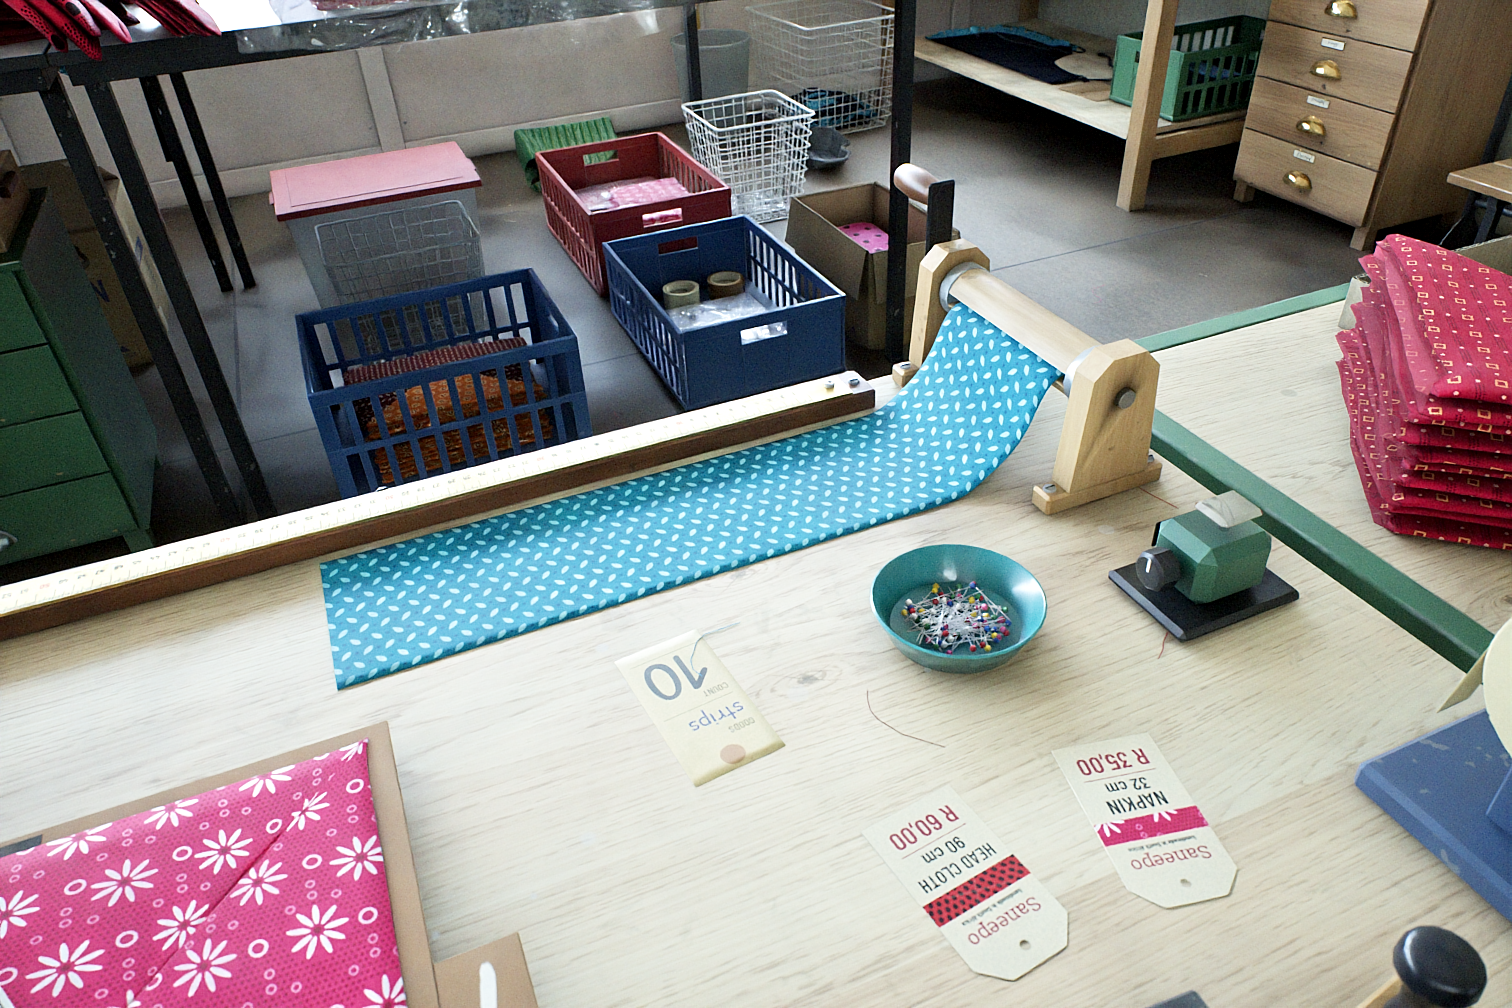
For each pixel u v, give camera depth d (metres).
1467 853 0.438
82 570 0.633
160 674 0.584
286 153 3.714
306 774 0.492
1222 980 0.414
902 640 0.546
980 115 4.089
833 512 0.675
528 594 0.623
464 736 0.536
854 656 0.570
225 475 2.033
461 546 0.665
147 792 0.516
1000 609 0.590
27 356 1.735
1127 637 0.572
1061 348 0.655
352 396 1.994
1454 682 0.534
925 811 0.485
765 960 0.430
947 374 0.742
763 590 0.618
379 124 3.769
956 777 0.500
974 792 0.493
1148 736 0.515
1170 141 3.153
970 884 0.453
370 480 2.104
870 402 0.775
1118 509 0.666
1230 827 0.471
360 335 2.334
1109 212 3.212
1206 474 0.734
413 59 3.716
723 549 0.650
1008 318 0.697
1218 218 3.132
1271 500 0.699
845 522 0.666
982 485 0.694
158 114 2.743
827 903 0.449
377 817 0.472
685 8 3.128
